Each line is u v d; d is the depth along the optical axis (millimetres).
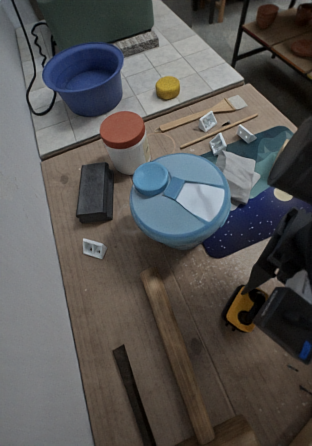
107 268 383
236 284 350
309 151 132
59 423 242
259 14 1486
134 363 315
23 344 238
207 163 304
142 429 271
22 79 678
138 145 404
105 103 543
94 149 517
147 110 561
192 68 625
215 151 468
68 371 296
